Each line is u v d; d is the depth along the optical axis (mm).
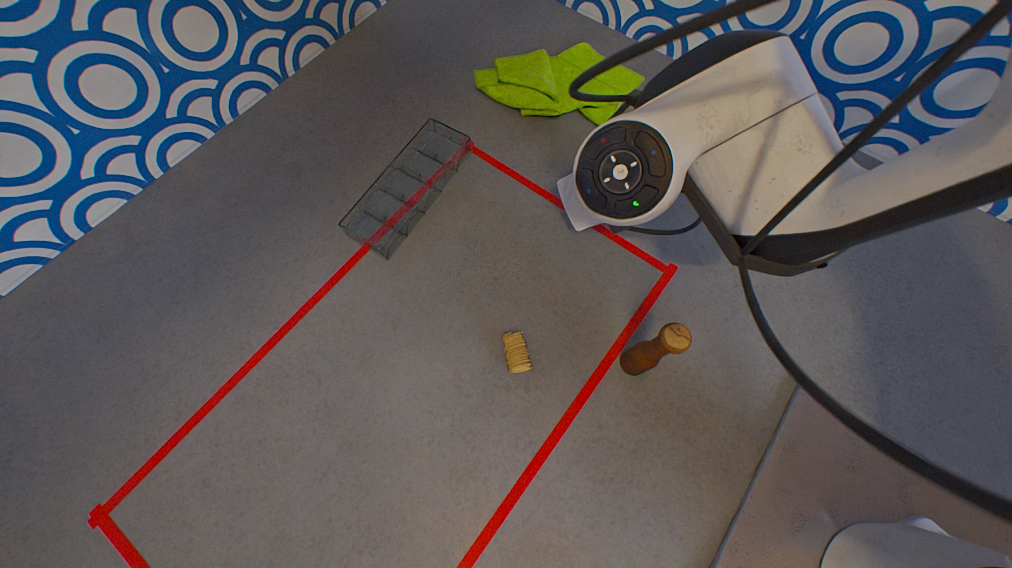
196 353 489
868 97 545
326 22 658
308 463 443
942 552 346
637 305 512
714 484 435
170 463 444
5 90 417
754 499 421
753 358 486
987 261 534
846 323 502
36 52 420
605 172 285
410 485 435
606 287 521
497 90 626
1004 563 325
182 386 475
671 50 665
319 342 494
